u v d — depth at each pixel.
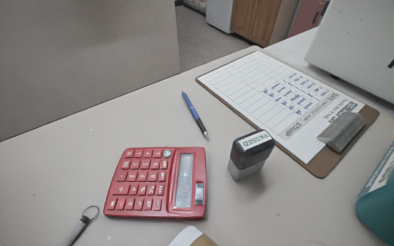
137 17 1.323
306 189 0.263
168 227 0.231
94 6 1.143
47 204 0.250
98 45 1.289
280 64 0.473
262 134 0.232
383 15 0.325
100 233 0.227
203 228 0.230
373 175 0.248
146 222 0.235
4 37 1.001
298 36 0.619
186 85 0.425
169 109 0.372
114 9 1.213
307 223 0.234
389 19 0.321
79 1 1.088
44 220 0.237
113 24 1.263
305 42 0.589
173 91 0.410
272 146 0.226
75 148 0.310
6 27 0.983
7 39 1.013
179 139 0.322
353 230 0.229
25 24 1.017
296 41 0.594
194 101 0.388
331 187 0.265
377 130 0.335
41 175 0.278
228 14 2.457
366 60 0.371
